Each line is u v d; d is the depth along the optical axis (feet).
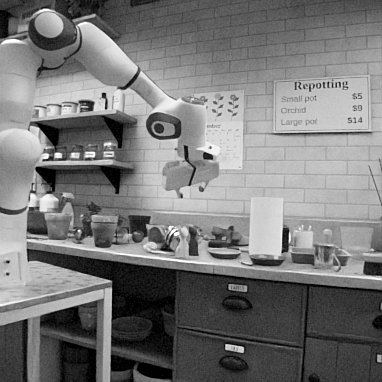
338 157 5.334
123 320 4.845
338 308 3.072
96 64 2.813
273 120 5.712
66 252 4.182
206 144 3.248
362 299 2.999
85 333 4.542
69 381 4.770
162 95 3.318
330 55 5.454
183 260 3.613
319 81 5.458
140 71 3.099
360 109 5.199
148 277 6.404
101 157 7.030
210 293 3.546
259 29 5.934
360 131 5.191
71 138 7.370
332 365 3.053
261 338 3.308
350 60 5.331
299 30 5.666
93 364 4.849
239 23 6.081
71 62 7.529
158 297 6.304
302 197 5.511
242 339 3.393
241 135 5.941
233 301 3.383
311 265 3.495
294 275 3.165
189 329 3.628
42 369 4.837
